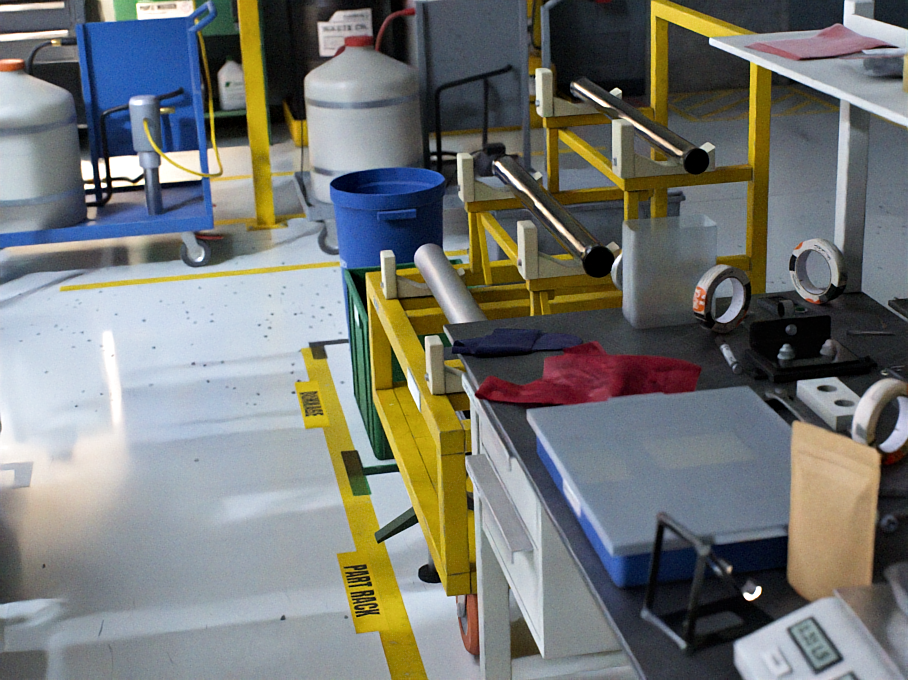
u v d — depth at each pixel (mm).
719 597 1708
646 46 9258
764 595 1708
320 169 6279
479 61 6549
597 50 9211
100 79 6287
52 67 8669
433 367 3109
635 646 1618
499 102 6623
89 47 6239
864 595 1523
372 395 4271
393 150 6210
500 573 2719
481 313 3343
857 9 2539
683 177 3091
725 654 1595
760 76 3049
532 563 2274
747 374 2354
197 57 5913
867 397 1988
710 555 1591
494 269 3981
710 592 1720
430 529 3248
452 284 3531
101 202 6279
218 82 8461
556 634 2253
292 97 8971
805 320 2431
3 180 5956
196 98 5963
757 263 3179
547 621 2243
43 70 8670
